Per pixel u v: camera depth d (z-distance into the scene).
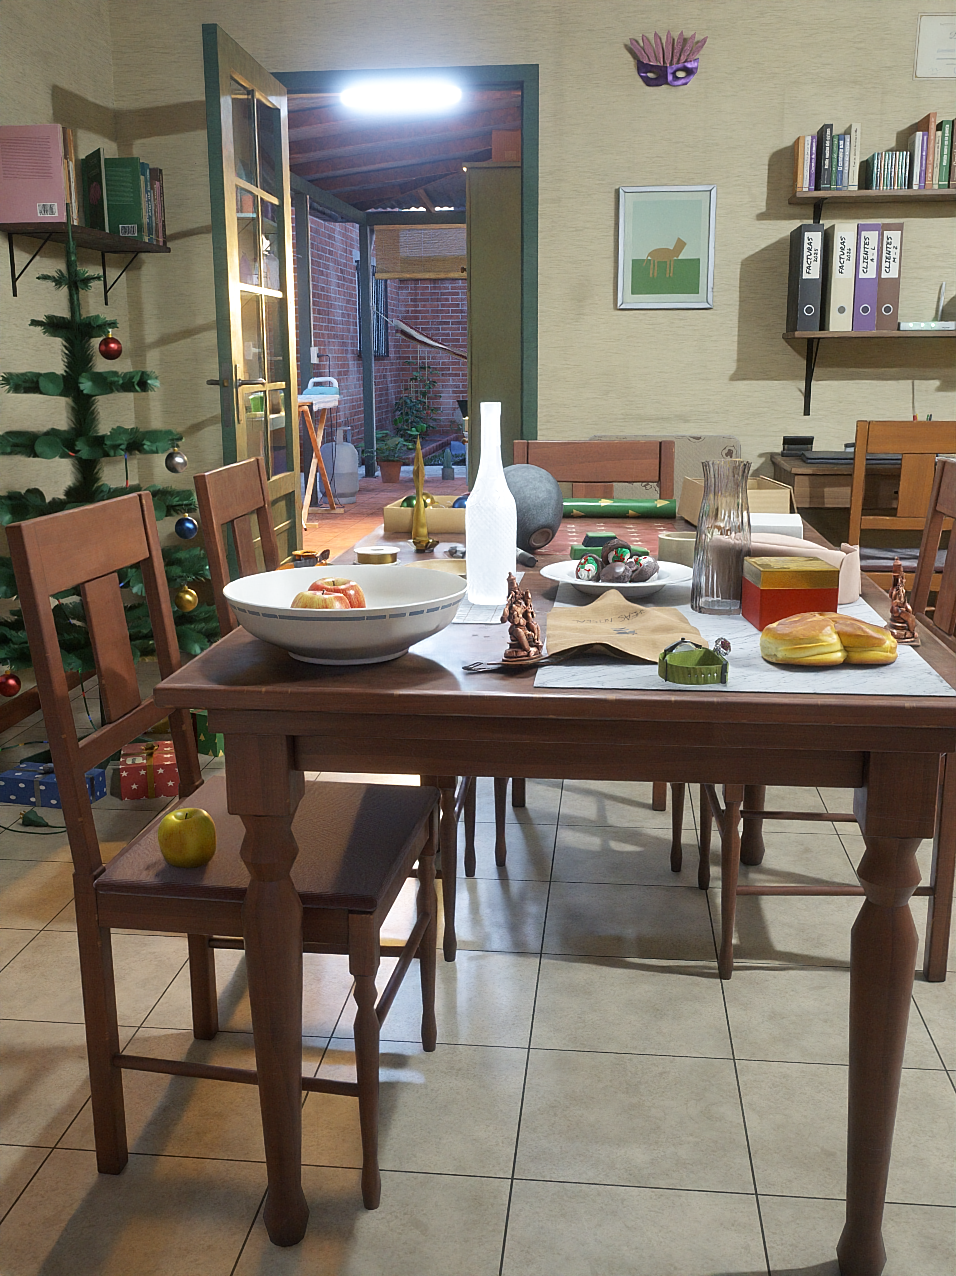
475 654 1.462
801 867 2.721
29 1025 2.094
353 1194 1.666
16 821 3.019
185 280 4.613
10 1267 1.534
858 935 1.404
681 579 1.746
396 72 4.366
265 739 1.406
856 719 1.253
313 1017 2.115
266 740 1.406
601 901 2.558
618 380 4.520
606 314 4.474
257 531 4.128
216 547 2.186
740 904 2.540
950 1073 1.937
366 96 6.431
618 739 1.316
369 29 4.353
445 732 1.336
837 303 4.099
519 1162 1.730
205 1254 1.555
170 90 4.471
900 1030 1.411
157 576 1.882
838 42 4.198
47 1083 1.925
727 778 1.383
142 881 1.585
